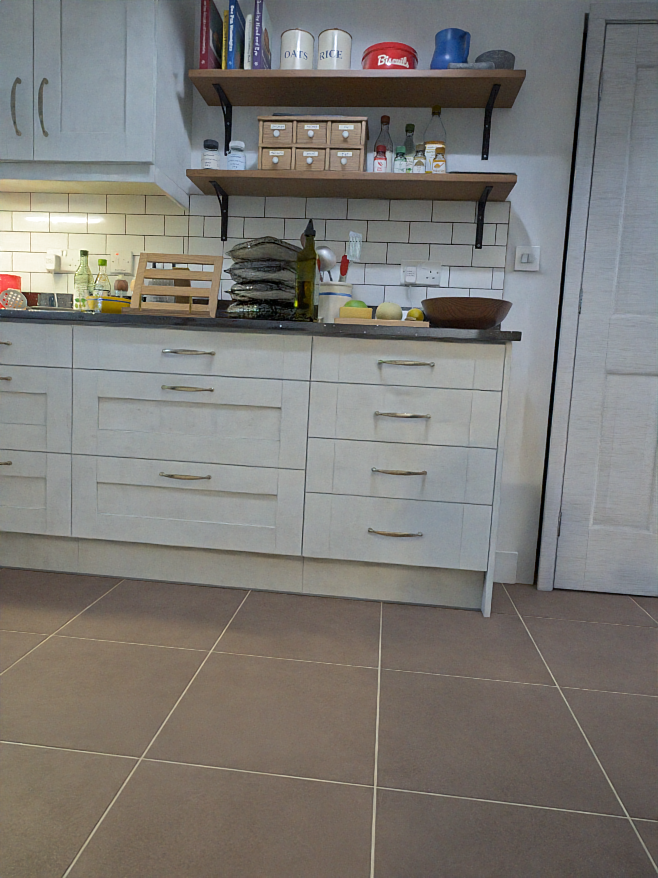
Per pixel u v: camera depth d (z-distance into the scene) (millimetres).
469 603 1965
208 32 1989
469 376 1845
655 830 1026
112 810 1007
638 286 2071
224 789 1071
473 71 1893
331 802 1052
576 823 1033
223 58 2016
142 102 1871
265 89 2050
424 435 1878
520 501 2225
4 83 1919
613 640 1789
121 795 1043
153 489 1998
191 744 1193
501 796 1090
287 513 1950
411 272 2135
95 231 2287
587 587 2186
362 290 2202
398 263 2179
